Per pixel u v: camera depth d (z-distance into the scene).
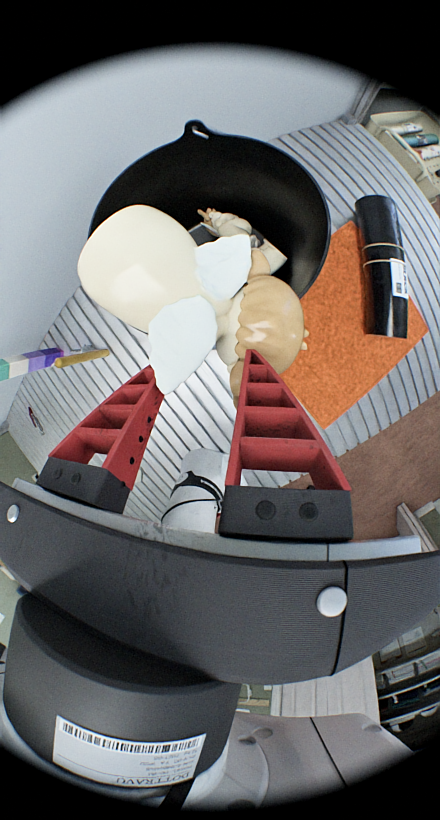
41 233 0.216
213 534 0.051
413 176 0.190
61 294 0.419
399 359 0.395
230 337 0.111
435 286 0.294
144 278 0.081
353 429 0.503
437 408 1.090
